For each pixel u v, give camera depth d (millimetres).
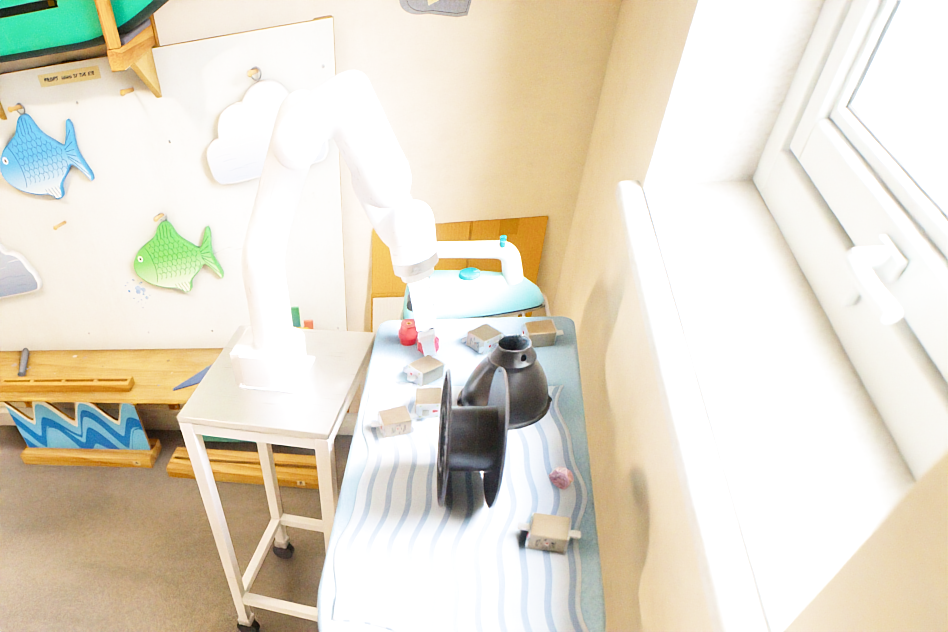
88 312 2294
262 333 1221
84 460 2595
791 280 815
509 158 1621
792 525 585
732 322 783
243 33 1535
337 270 1935
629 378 1012
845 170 760
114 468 2577
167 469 2448
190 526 2285
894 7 731
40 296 2293
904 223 656
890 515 402
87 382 2222
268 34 1524
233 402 1292
